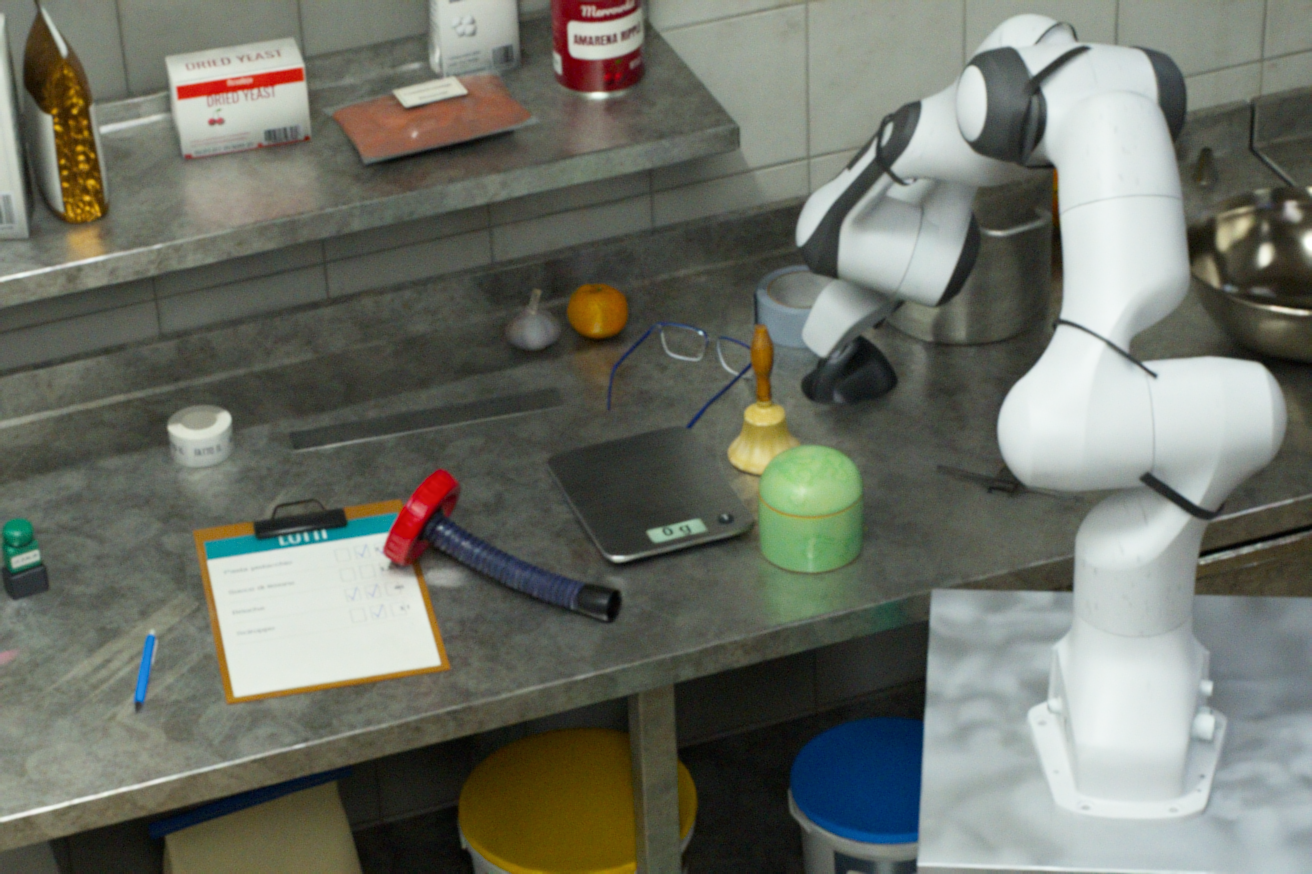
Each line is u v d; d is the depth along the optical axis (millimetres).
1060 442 3125
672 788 3691
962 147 3425
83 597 3705
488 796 4082
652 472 3804
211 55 3776
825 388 3925
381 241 4060
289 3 3864
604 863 3970
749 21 4063
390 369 4046
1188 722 3251
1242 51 4310
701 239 4167
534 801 4069
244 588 3692
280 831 3977
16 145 3609
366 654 3583
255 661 3584
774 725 4588
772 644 3598
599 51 3812
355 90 3890
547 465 3829
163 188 3729
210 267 4006
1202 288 3900
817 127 4170
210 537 3777
